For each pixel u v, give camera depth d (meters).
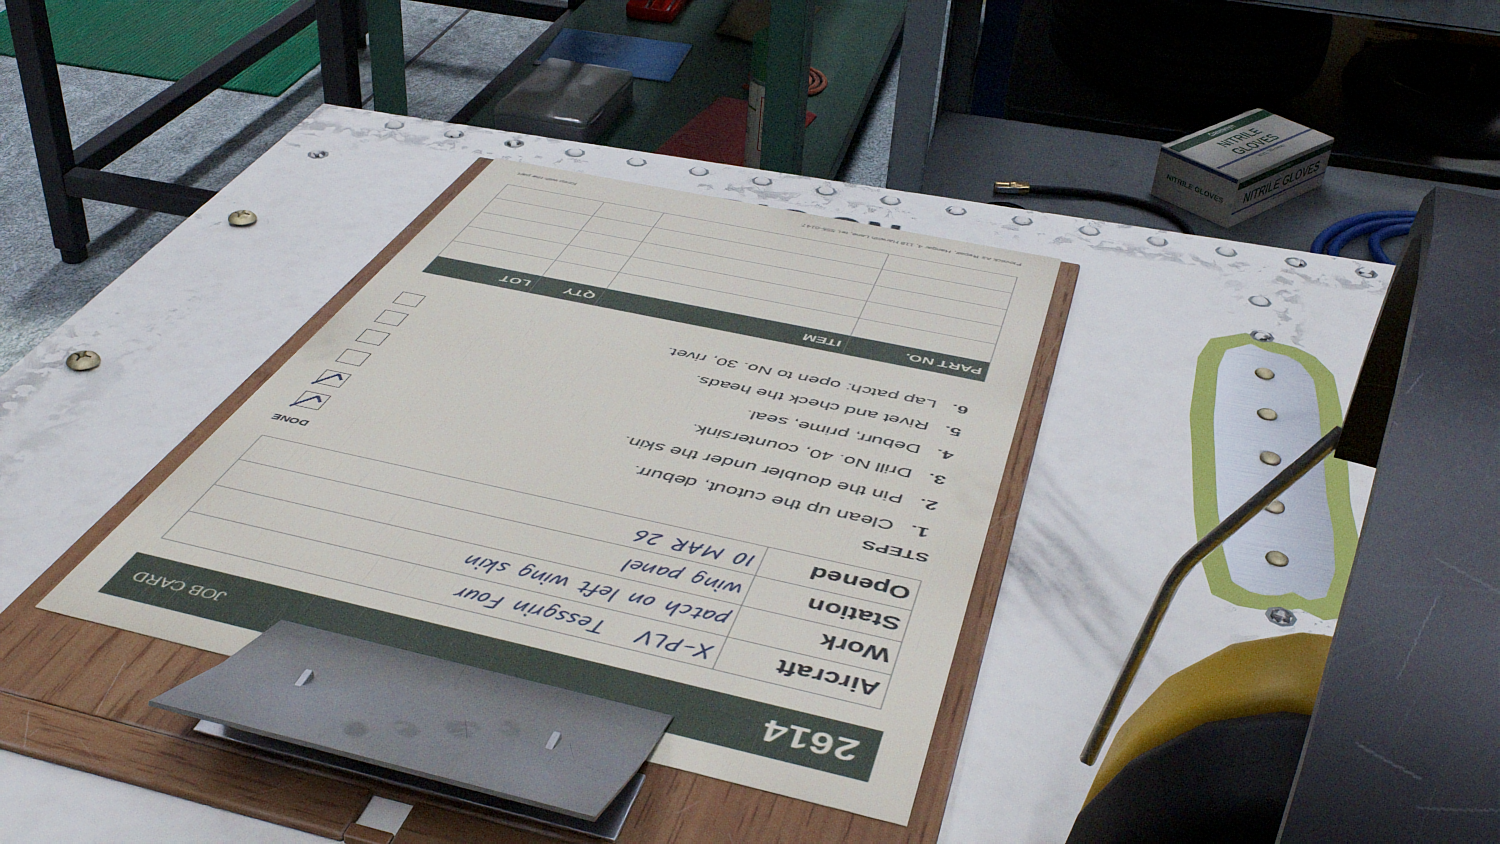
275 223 0.573
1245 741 0.251
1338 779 0.153
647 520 0.438
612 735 0.363
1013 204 2.025
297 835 0.345
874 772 0.366
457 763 0.338
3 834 0.341
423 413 0.474
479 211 0.583
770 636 0.402
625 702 0.380
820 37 2.480
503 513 0.437
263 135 2.581
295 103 2.691
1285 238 2.047
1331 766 0.153
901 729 0.378
